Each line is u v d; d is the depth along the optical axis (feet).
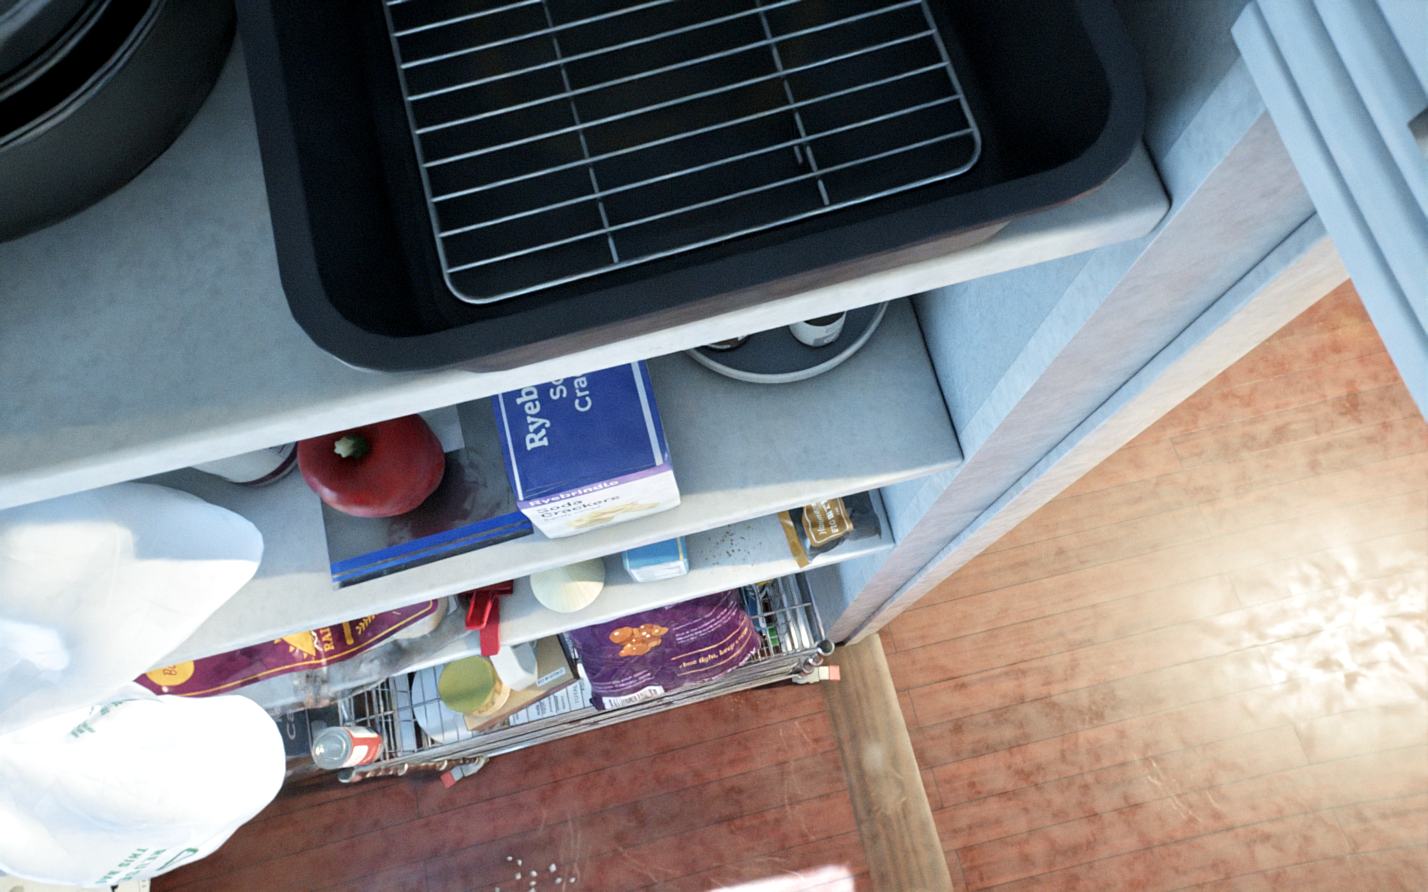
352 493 1.997
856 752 7.149
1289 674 7.235
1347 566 7.454
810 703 7.274
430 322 1.142
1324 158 0.840
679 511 2.247
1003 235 1.171
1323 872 6.856
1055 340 1.605
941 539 3.375
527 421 1.919
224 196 1.223
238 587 2.078
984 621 7.413
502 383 1.179
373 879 7.027
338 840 7.113
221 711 2.361
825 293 1.163
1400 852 6.890
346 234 1.039
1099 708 7.202
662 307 0.927
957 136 1.119
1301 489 7.638
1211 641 7.319
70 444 1.131
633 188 1.115
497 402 1.934
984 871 6.904
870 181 1.185
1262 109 0.989
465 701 4.326
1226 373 7.941
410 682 7.425
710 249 1.165
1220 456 7.737
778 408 2.315
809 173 1.109
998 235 1.171
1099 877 6.872
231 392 1.144
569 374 1.202
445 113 1.234
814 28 1.168
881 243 0.938
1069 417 2.063
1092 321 1.487
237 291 1.183
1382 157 0.785
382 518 2.265
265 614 2.210
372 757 4.711
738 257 0.939
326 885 7.028
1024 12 1.097
